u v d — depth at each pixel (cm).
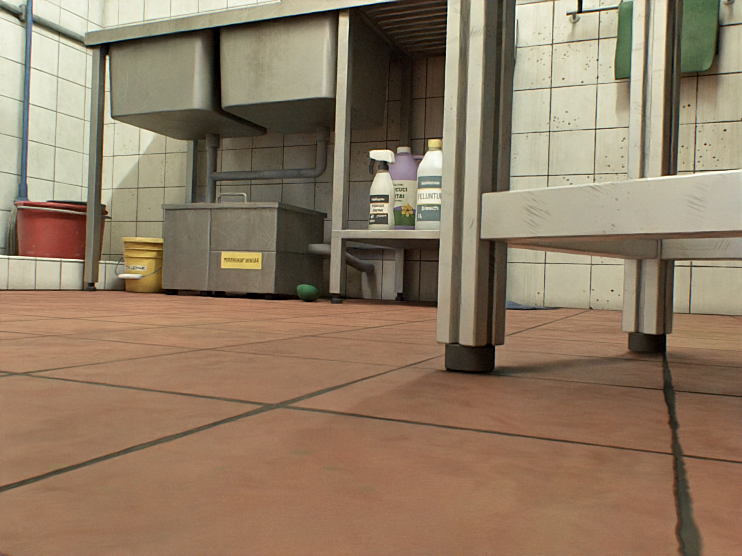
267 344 69.0
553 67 225.4
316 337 79.2
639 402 41.2
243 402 36.8
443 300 52.8
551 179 225.1
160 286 234.4
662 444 30.2
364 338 80.1
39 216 243.0
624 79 216.4
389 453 27.0
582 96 221.5
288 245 210.5
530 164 228.0
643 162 73.6
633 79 74.1
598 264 218.7
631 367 59.6
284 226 207.8
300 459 25.6
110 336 71.8
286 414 34.0
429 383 46.1
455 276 52.5
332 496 21.4
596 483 23.8
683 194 39.3
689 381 51.7
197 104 216.9
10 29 262.6
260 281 205.5
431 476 24.0
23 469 23.1
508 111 52.7
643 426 34.0
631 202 41.7
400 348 69.6
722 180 37.7
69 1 288.2
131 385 41.1
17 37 265.6
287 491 21.7
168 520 18.8
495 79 52.6
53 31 281.2
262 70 206.2
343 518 19.5
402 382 46.1
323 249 219.9
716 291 204.9
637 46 73.9
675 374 55.7
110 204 302.6
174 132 253.3
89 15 298.5
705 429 33.8
